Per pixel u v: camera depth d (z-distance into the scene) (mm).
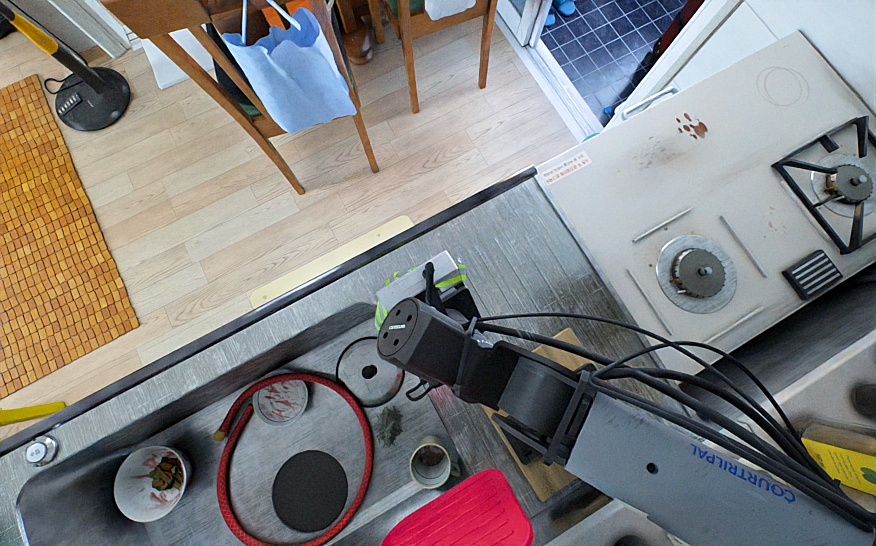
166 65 1651
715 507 206
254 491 723
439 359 274
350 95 1119
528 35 1639
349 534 701
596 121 1624
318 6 771
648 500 216
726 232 662
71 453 560
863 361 494
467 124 1617
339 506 723
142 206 1527
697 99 716
